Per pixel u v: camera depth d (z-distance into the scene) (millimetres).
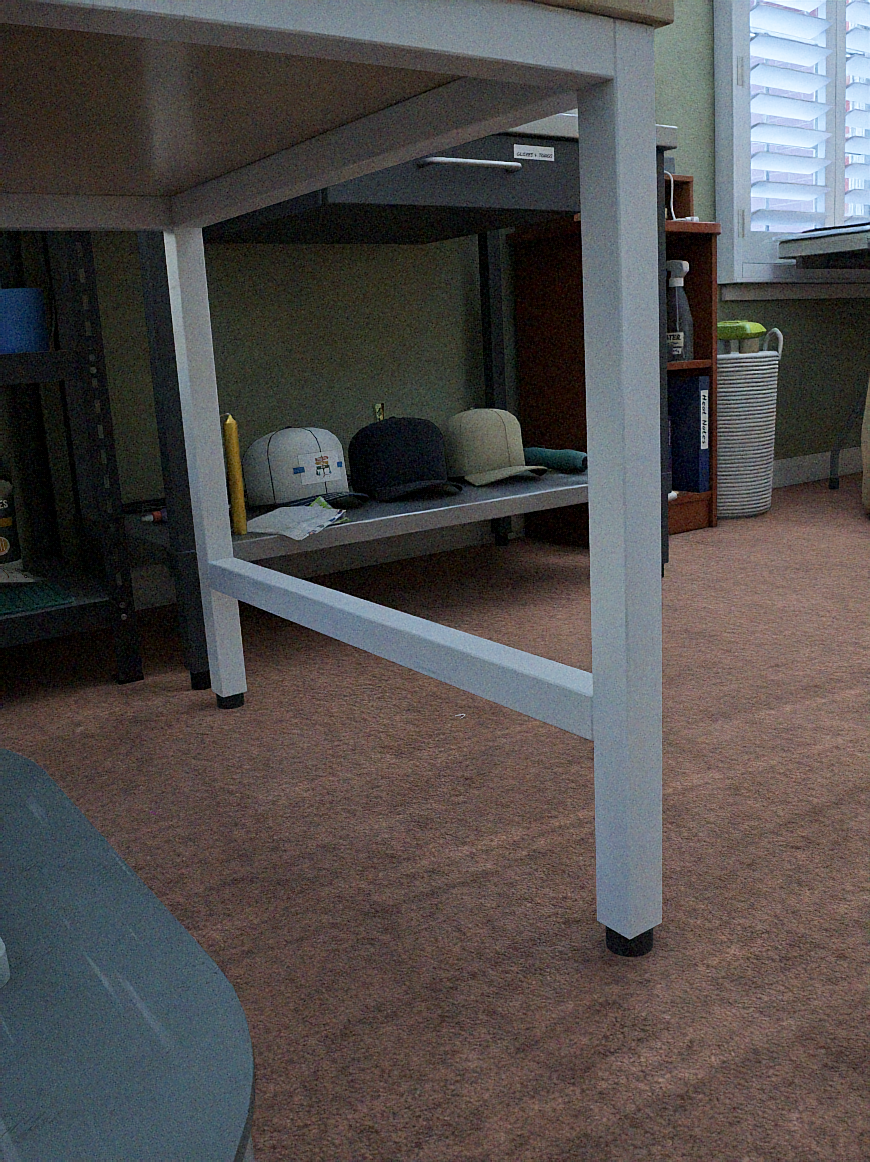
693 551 2341
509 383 2552
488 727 1342
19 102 787
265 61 724
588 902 911
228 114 878
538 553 2412
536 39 629
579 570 2213
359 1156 632
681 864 967
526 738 1298
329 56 585
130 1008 314
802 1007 749
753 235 2918
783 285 3063
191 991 321
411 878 970
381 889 953
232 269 2096
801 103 2922
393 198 1598
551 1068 702
